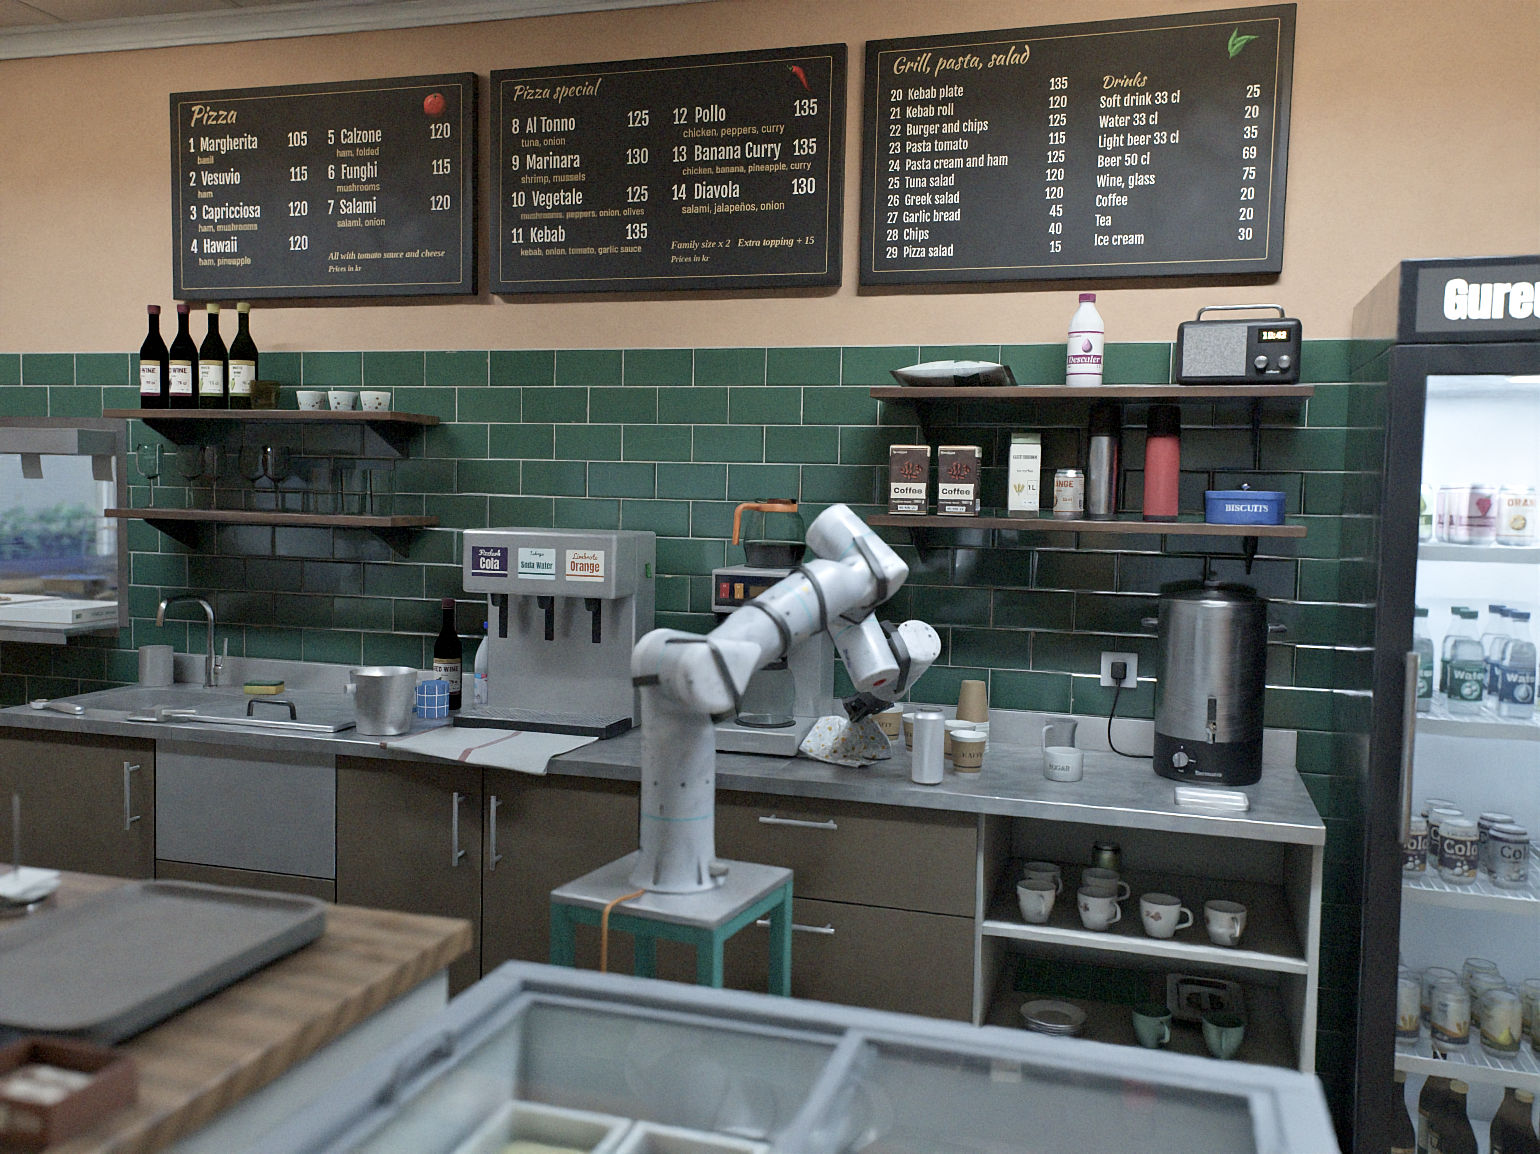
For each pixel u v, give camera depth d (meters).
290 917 1.706
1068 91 3.077
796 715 3.193
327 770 3.124
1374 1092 2.427
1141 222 3.045
